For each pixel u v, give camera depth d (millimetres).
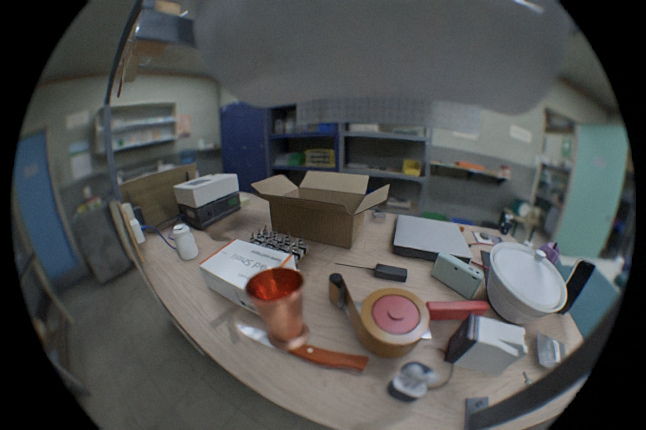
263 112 1871
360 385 160
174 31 85
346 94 155
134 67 132
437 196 1845
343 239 470
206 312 257
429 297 296
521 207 1182
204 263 304
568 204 897
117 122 1121
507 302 178
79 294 593
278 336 208
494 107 96
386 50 85
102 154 1012
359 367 176
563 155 1261
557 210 1229
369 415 118
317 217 479
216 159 2935
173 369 568
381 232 560
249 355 197
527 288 155
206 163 2744
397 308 224
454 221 1792
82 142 718
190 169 742
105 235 979
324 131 1738
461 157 1579
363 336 212
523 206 1166
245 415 457
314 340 233
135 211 401
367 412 122
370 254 451
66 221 616
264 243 425
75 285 637
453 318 219
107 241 1000
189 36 103
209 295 298
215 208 600
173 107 1774
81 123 630
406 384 125
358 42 85
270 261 328
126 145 1215
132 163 1496
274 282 251
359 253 457
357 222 500
